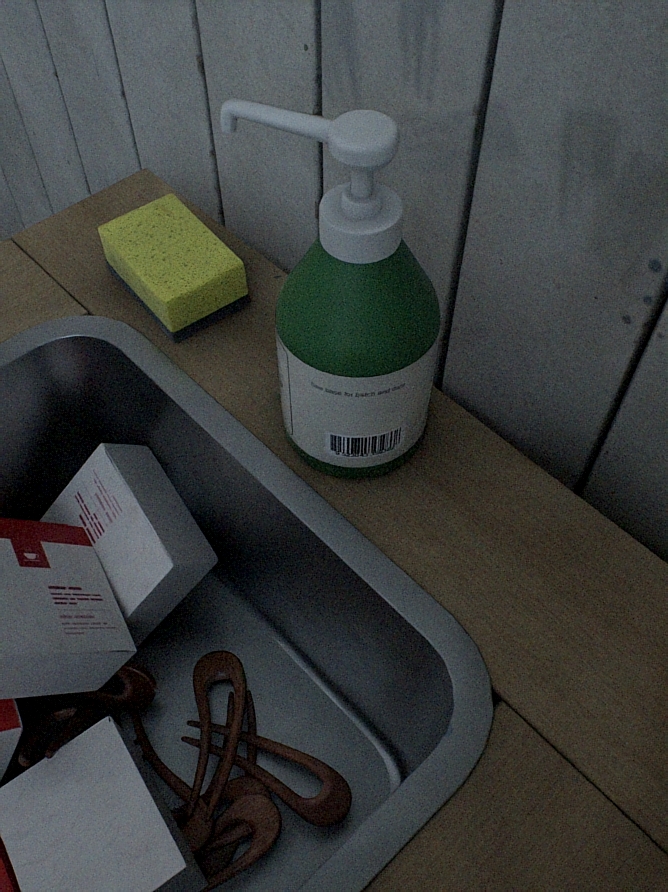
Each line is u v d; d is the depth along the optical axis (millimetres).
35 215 1061
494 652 392
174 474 562
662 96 335
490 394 540
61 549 511
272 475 450
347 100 481
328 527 430
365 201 341
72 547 519
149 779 480
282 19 484
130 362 504
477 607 406
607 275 409
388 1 415
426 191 474
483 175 434
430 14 400
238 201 645
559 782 357
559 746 367
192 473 530
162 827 437
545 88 375
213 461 488
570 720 373
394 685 462
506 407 534
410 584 411
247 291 519
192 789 488
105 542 529
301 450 447
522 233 437
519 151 407
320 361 377
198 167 662
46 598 473
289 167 565
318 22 467
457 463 456
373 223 343
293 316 379
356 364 374
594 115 364
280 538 472
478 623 401
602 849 342
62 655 454
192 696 549
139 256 504
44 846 439
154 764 504
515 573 416
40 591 473
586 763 362
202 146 638
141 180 605
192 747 530
